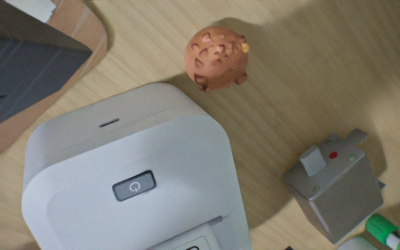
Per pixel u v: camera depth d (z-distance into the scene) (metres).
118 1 0.165
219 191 0.157
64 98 0.171
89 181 0.134
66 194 0.132
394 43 0.233
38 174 0.130
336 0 0.206
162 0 0.172
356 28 0.218
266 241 0.252
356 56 0.225
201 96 0.196
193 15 0.180
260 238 0.249
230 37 0.172
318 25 0.207
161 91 0.170
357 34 0.220
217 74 0.173
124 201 0.142
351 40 0.219
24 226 0.186
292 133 0.227
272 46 0.201
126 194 0.140
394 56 0.237
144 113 0.152
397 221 0.303
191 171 0.148
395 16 0.226
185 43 0.183
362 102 0.240
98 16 0.164
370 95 0.241
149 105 0.158
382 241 0.270
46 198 0.131
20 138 0.170
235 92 0.203
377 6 0.218
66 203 0.134
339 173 0.214
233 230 0.167
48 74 0.057
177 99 0.161
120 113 0.158
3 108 0.054
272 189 0.237
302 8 0.200
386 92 0.245
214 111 0.202
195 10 0.179
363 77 0.233
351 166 0.214
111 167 0.135
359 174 0.219
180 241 0.156
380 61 0.234
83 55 0.063
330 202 0.218
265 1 0.191
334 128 0.239
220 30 0.172
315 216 0.224
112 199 0.140
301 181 0.224
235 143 0.214
